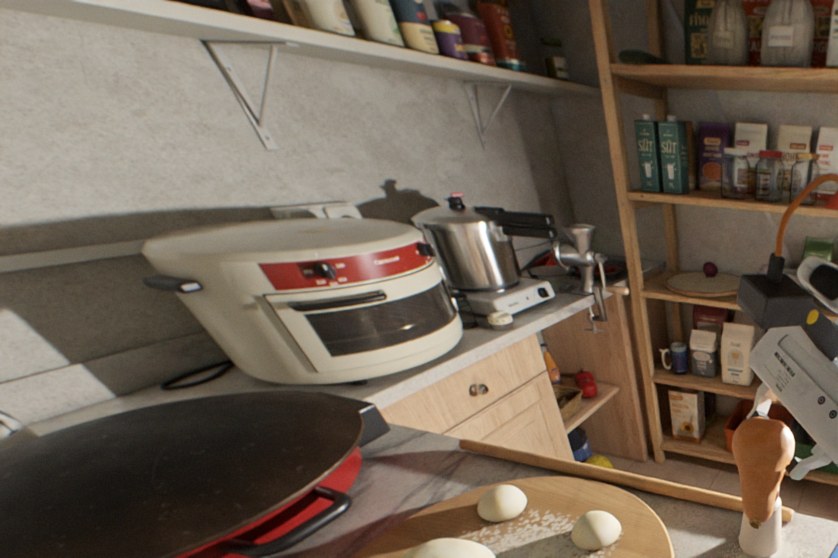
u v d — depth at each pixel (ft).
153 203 2.662
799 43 3.717
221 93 2.828
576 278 5.296
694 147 4.978
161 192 2.682
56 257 2.366
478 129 4.547
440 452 2.366
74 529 1.325
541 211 5.621
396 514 1.977
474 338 3.656
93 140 2.420
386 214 3.903
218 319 2.432
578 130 5.494
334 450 1.794
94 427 1.649
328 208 3.374
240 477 1.563
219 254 2.236
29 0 1.899
